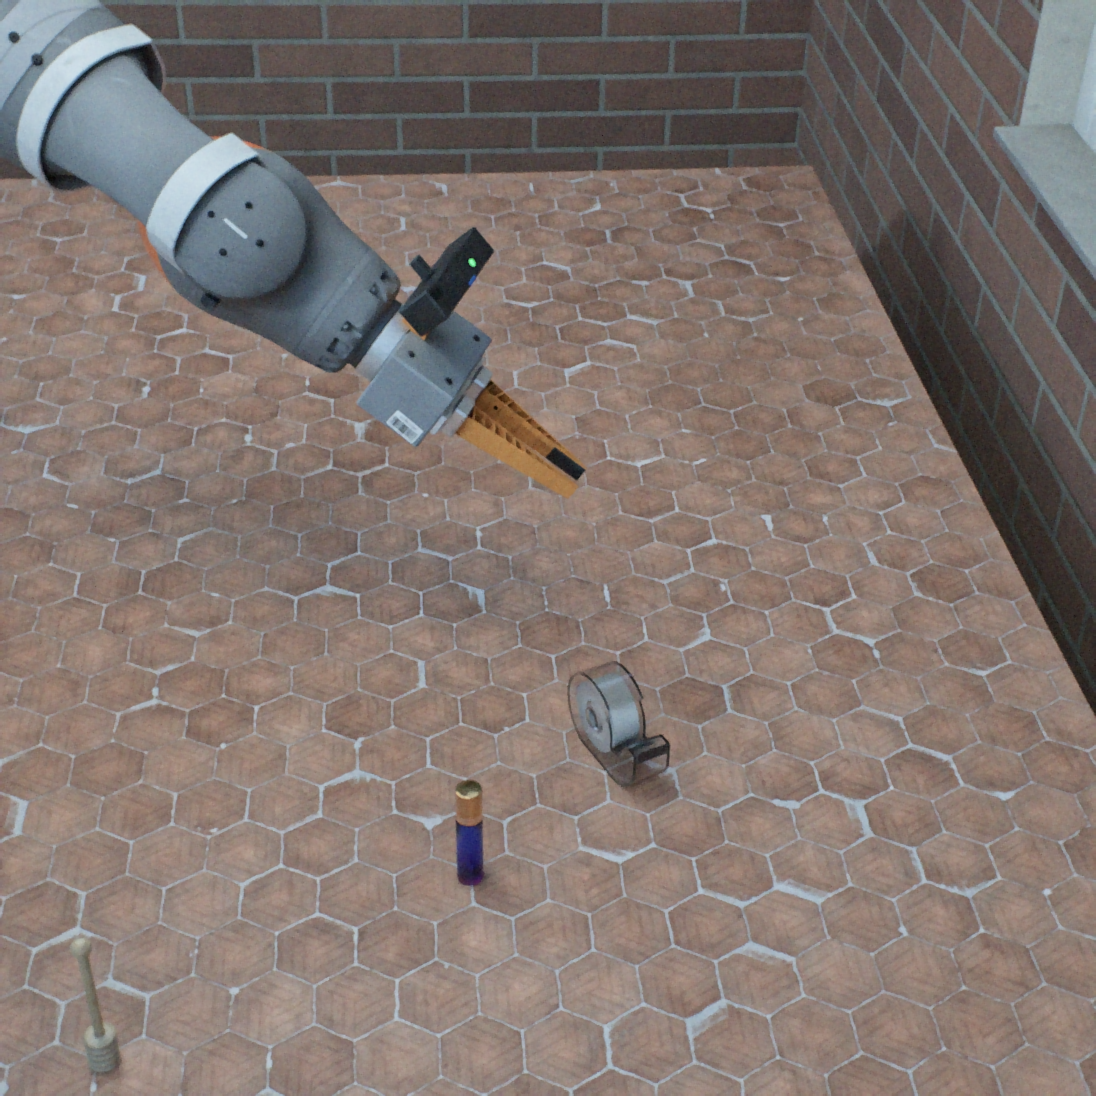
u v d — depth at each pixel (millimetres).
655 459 1730
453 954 1209
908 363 1894
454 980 1191
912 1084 1130
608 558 1592
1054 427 1952
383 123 3124
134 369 1856
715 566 1585
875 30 2656
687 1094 1120
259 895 1251
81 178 1285
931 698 1440
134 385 1829
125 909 1239
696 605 1537
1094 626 1855
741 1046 1151
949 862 1289
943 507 1669
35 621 1503
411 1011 1169
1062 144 1995
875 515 1656
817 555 1601
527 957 1208
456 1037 1152
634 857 1287
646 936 1225
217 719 1404
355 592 1544
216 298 1304
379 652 1476
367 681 1445
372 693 1432
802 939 1226
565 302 1998
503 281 2038
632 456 1734
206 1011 1167
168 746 1377
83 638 1485
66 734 1387
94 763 1360
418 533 1619
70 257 2065
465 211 2191
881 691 1446
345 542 1606
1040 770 1372
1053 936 1234
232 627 1501
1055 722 1419
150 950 1209
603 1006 1175
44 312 1954
